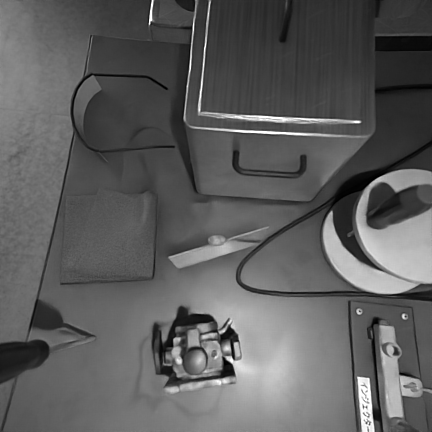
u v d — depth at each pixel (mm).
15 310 1362
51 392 508
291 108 360
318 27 385
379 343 490
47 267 555
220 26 387
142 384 509
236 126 359
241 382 509
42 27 1712
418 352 520
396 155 604
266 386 507
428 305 538
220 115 360
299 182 485
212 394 505
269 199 584
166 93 641
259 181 493
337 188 589
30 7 1740
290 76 370
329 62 374
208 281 547
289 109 359
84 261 538
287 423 496
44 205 1475
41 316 536
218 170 465
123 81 648
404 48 694
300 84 367
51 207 1472
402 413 466
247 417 497
